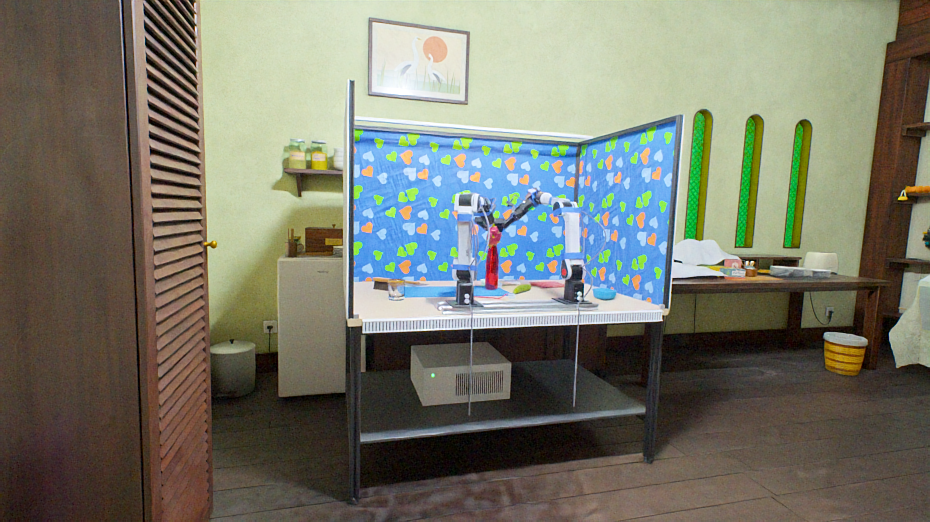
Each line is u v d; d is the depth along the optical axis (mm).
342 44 3062
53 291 988
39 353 994
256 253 3057
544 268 2844
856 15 4160
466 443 2266
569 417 2063
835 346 3501
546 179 2786
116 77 978
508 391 2245
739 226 4163
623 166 2388
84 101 968
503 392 2238
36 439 1009
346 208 1699
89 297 1007
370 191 2513
